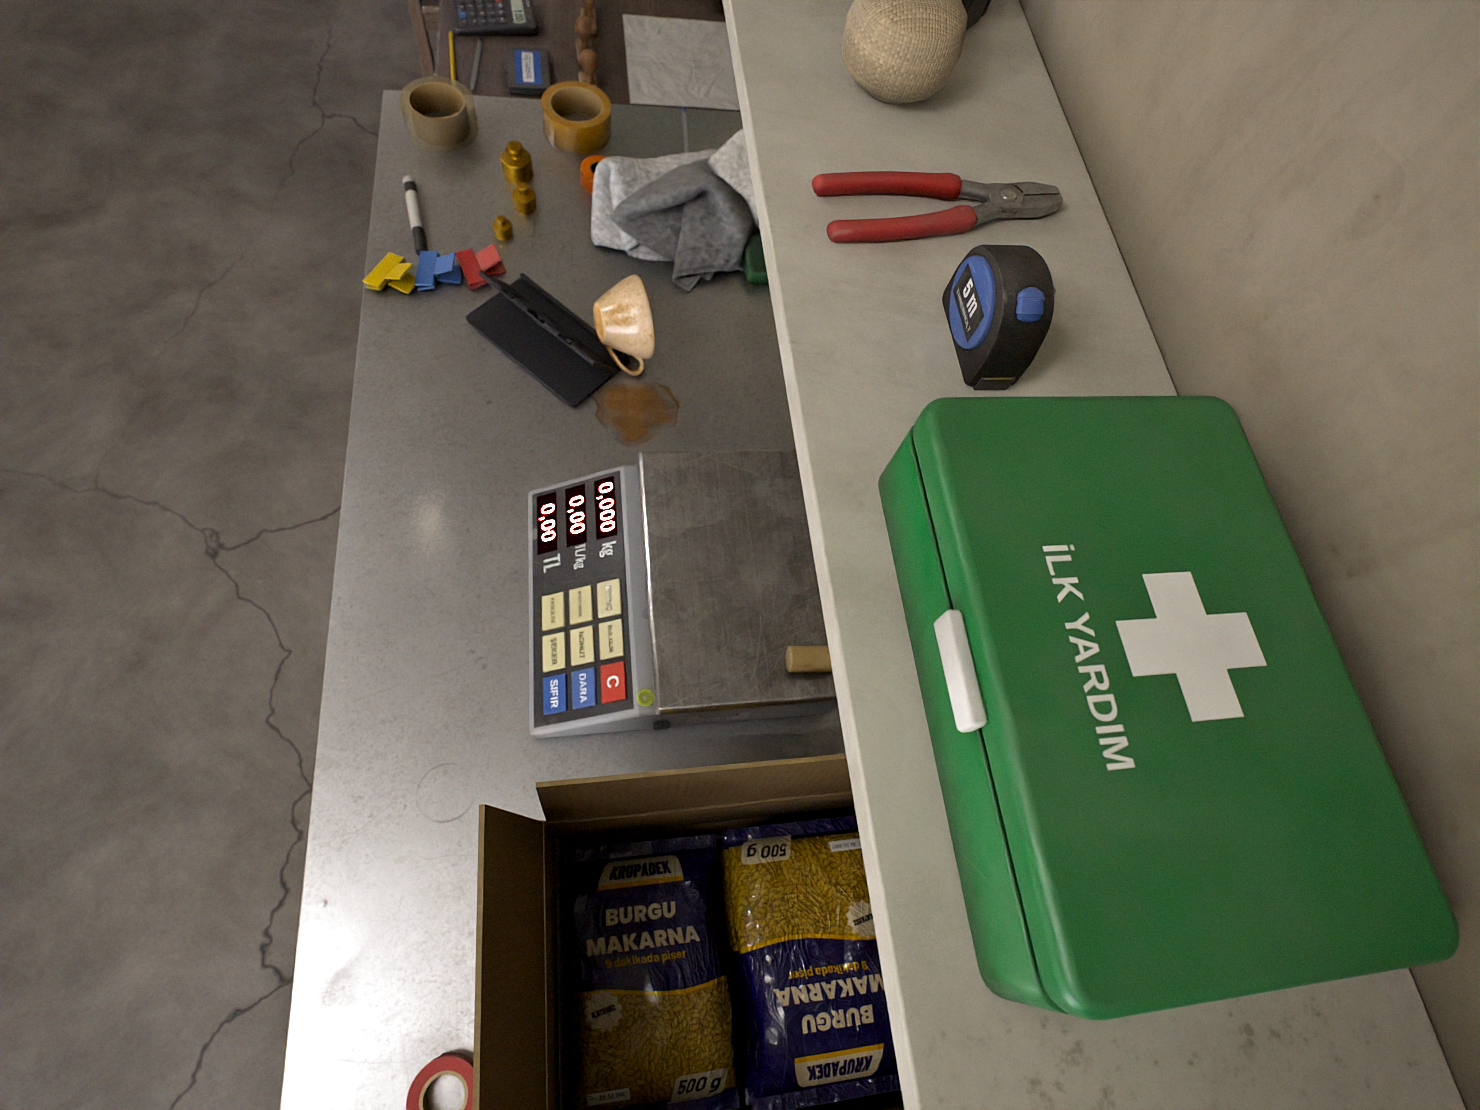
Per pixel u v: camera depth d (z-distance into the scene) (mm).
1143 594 352
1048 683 326
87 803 1503
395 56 2468
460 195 1173
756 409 1094
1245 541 373
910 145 573
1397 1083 355
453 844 810
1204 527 372
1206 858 306
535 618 887
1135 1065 342
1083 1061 339
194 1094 1348
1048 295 441
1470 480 346
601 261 1162
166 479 1790
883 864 360
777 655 832
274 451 1858
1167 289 519
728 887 765
